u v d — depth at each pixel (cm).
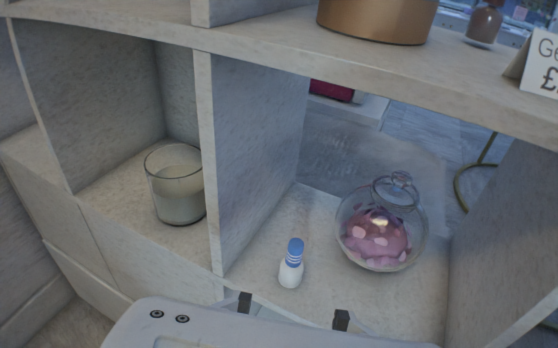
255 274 36.4
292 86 34.8
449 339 30.4
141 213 42.2
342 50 17.1
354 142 84.2
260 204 39.0
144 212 42.4
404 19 18.6
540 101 14.8
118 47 41.7
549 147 13.4
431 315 34.1
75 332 77.5
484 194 36.8
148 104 51.4
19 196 59.9
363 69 15.5
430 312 34.4
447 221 130.7
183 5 24.4
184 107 52.5
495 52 24.0
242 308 21.5
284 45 16.7
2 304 63.7
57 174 46.5
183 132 56.2
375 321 33.1
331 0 19.8
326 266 38.4
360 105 109.8
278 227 42.8
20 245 65.8
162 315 16.2
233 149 26.7
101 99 42.3
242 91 24.6
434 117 219.1
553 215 20.5
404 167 75.9
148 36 20.3
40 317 74.8
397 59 17.0
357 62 15.5
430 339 31.7
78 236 53.6
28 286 70.6
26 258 68.3
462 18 336.2
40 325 75.4
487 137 203.9
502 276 24.9
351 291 35.9
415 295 36.2
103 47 39.4
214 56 19.6
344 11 19.4
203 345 14.6
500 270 25.7
